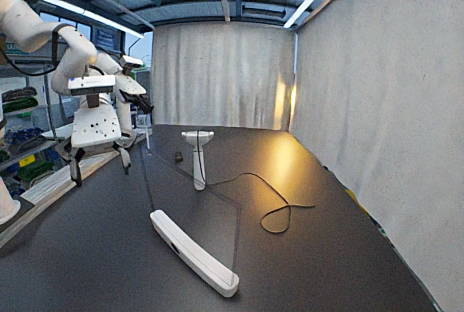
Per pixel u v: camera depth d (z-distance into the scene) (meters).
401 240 0.267
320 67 0.828
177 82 1.330
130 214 0.396
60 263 0.187
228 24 1.133
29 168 0.765
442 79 0.172
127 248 0.291
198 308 0.200
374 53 0.398
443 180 0.181
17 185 0.631
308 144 1.024
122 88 0.392
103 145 0.239
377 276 0.222
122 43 4.161
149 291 0.212
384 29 0.319
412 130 0.285
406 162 0.305
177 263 0.285
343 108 0.647
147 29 4.995
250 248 0.342
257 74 1.298
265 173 0.696
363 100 0.494
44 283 0.130
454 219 0.137
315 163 0.817
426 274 0.159
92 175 0.545
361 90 0.498
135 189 0.511
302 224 0.415
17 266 0.118
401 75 0.297
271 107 1.408
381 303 0.163
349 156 0.587
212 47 1.212
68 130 1.285
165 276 0.251
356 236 0.349
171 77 1.310
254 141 1.106
